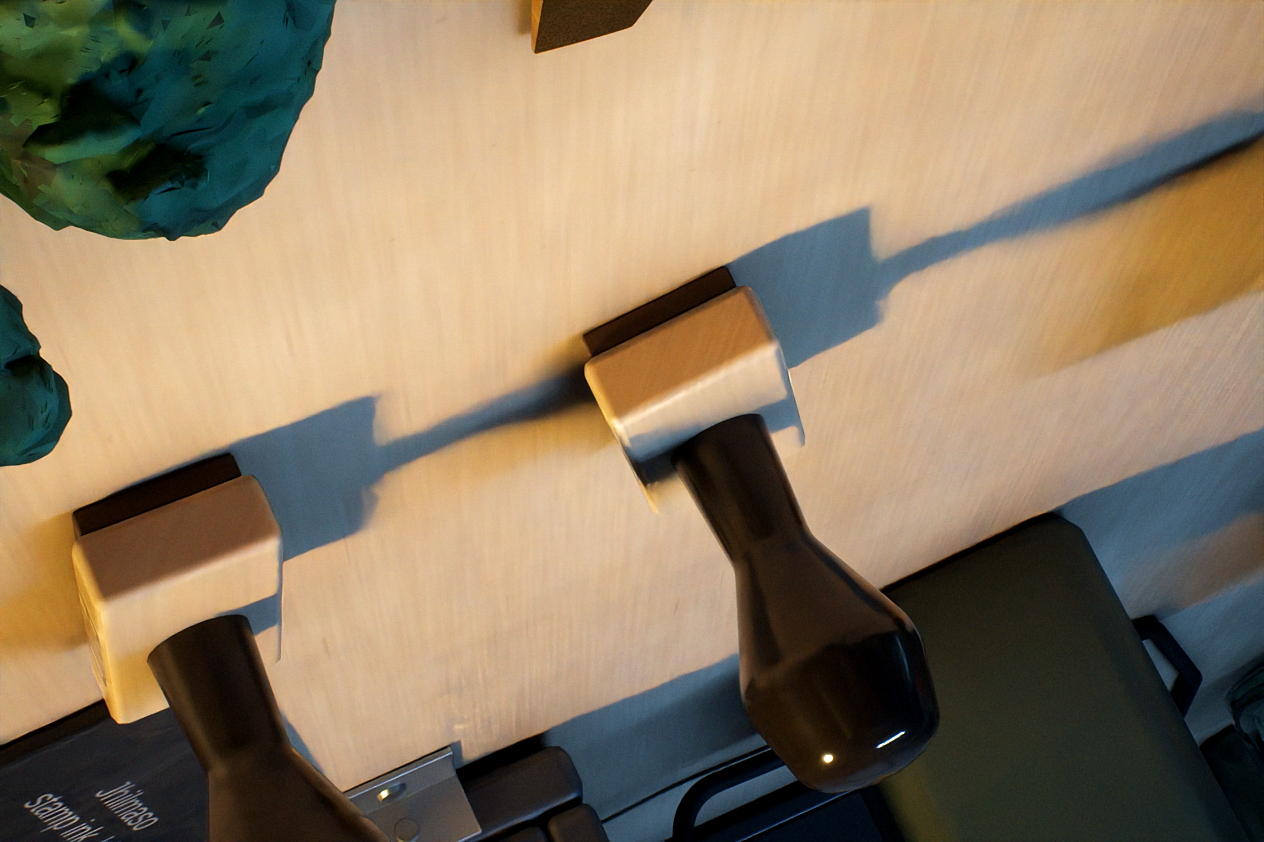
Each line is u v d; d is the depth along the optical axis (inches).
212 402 14.82
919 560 25.08
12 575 15.77
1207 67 16.93
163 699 16.87
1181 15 15.97
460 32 12.34
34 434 8.73
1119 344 21.60
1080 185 17.84
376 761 23.01
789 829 31.86
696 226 15.60
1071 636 25.06
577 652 22.71
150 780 20.01
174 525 15.26
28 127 7.93
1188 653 36.29
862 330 18.53
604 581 21.20
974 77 15.43
